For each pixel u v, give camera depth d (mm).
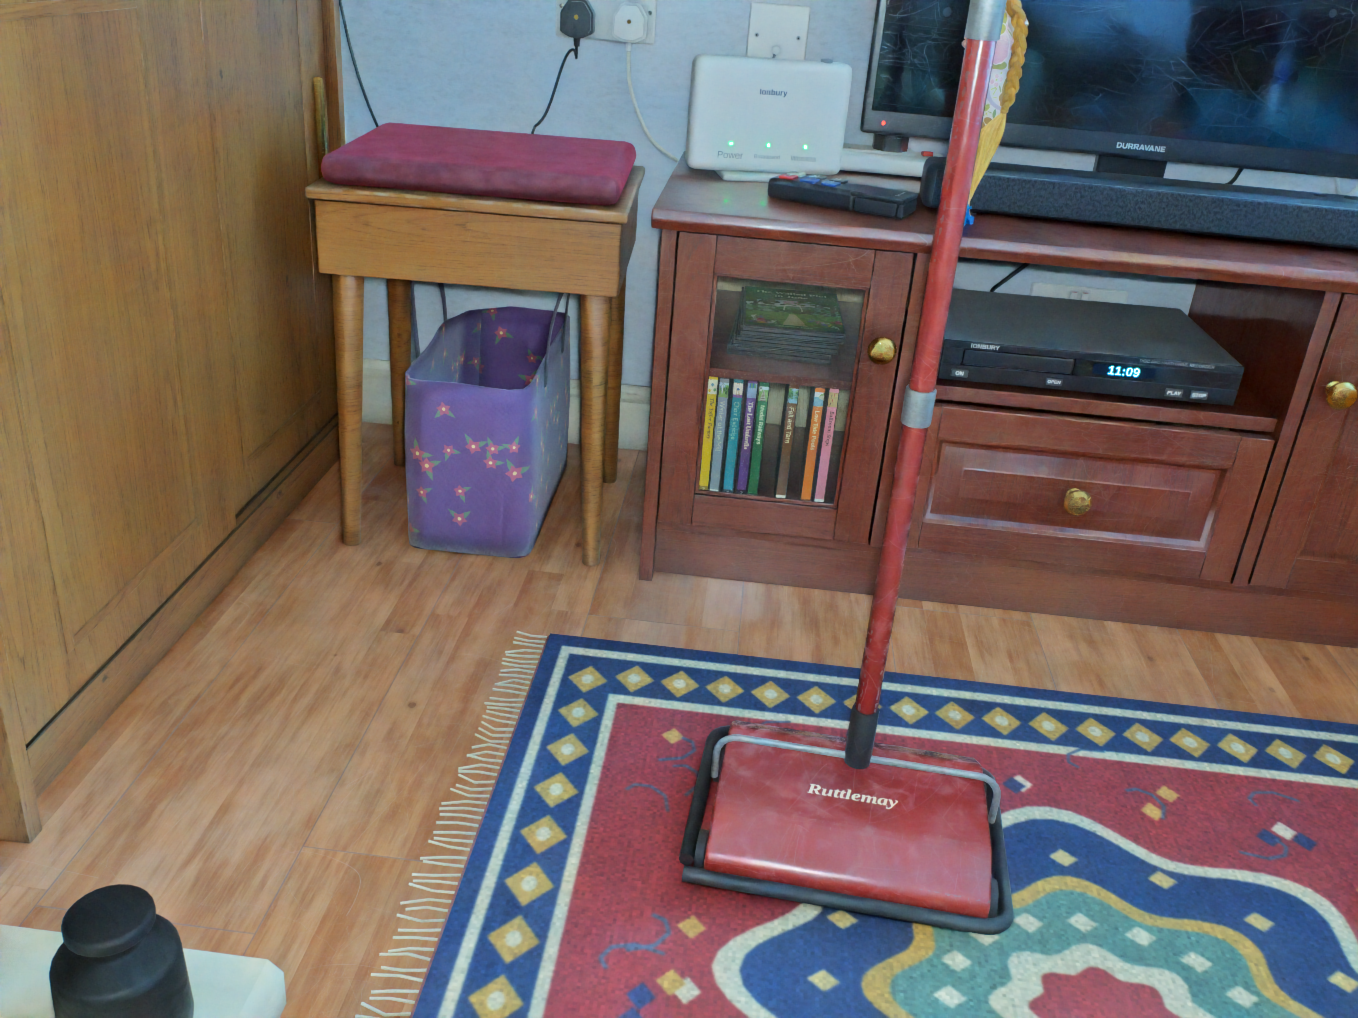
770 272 1388
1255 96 1495
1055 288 1804
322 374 1714
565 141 1590
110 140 1083
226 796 1146
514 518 1582
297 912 1021
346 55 1764
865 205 1401
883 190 1420
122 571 1186
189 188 1239
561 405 1756
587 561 1605
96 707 1213
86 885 1032
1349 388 1350
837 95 1527
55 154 1003
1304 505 1448
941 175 1425
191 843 1086
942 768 1083
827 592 1590
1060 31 1497
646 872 1086
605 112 1763
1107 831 1183
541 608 1501
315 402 1698
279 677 1328
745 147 1539
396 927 1014
